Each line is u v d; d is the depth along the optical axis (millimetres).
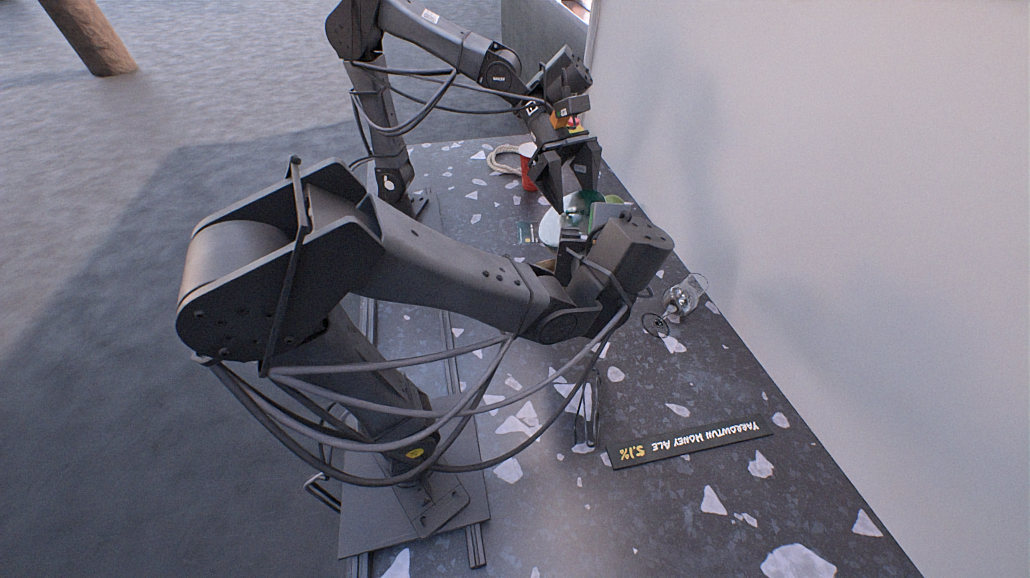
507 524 510
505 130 3124
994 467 397
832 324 543
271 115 3215
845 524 519
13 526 1191
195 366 1587
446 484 508
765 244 634
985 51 354
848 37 463
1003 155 354
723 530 511
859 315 505
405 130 607
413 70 613
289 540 1183
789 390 636
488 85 626
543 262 765
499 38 4891
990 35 349
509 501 529
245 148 2827
